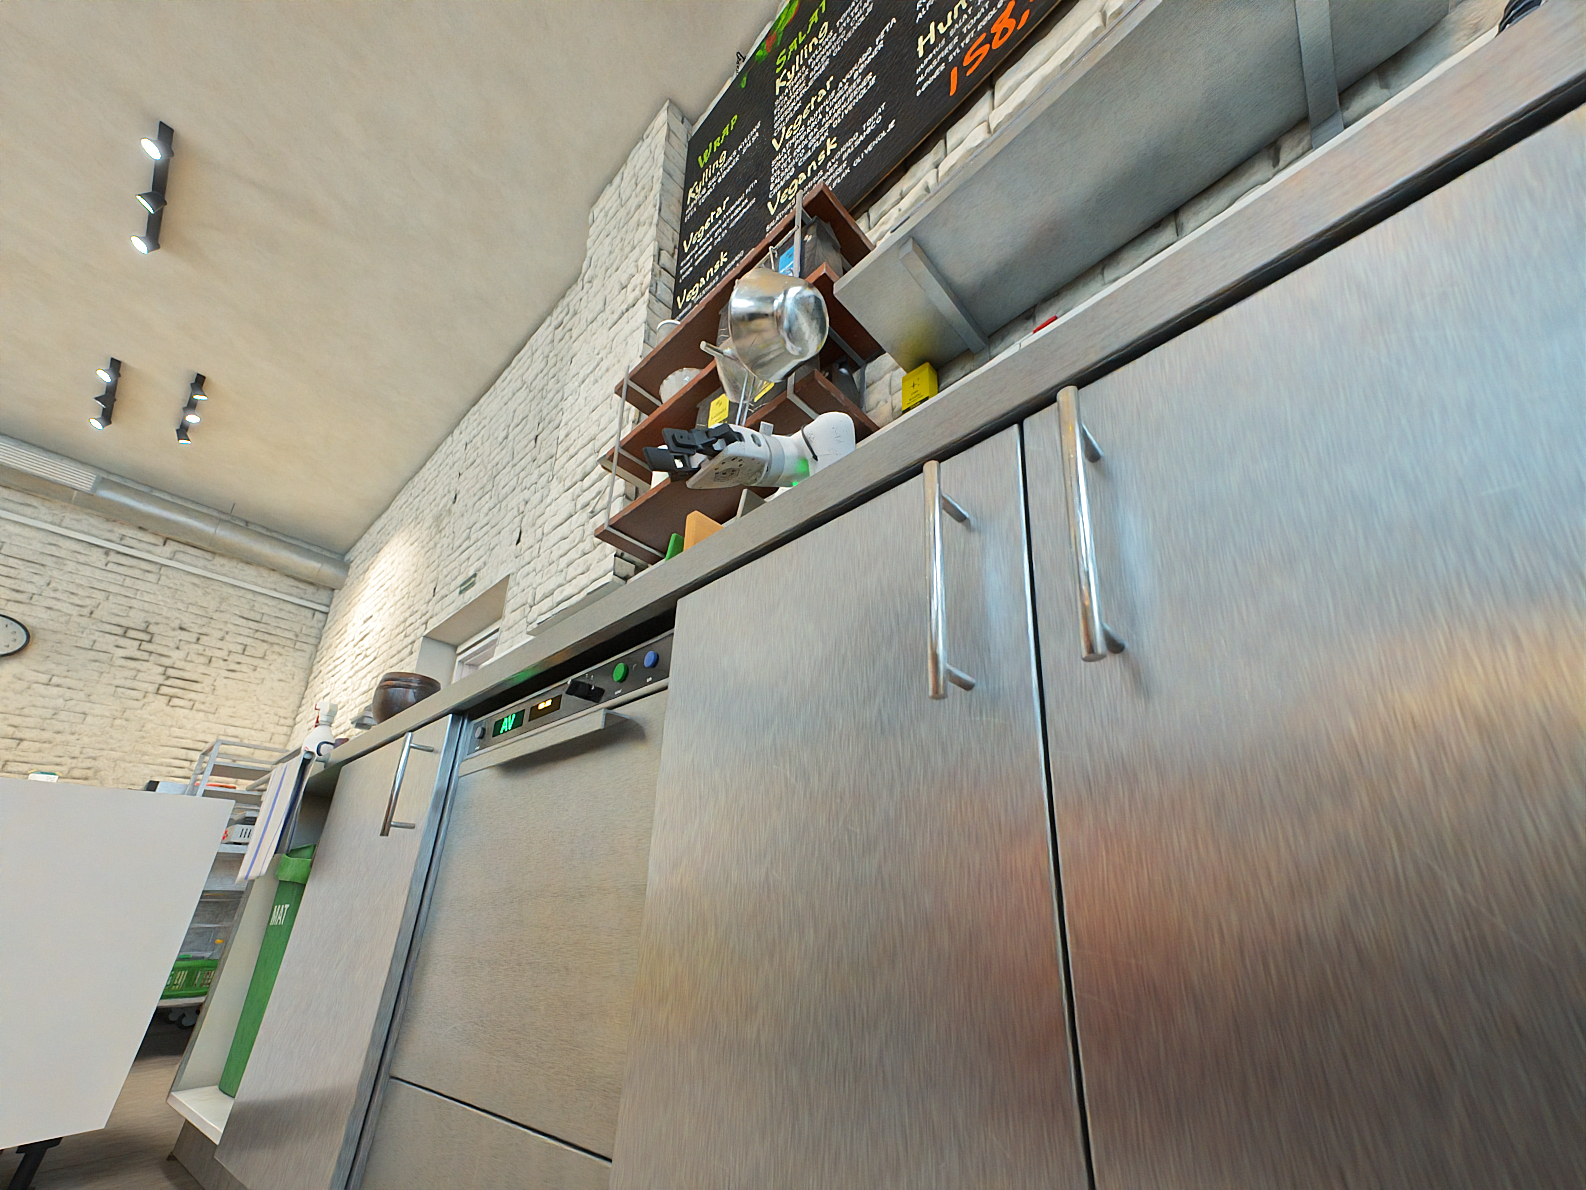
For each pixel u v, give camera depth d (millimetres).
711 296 1880
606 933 699
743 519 660
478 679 1059
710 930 549
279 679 5787
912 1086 394
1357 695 302
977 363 1457
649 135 2949
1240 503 355
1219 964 309
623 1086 573
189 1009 4060
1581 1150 240
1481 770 272
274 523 5874
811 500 592
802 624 570
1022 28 1575
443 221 3381
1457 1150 255
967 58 1680
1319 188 366
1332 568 320
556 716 914
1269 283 384
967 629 451
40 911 1623
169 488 5514
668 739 665
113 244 3680
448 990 915
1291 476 342
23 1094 1577
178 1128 2008
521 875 863
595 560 2306
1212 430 375
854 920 453
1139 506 391
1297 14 993
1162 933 327
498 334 3942
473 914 928
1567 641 268
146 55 2954
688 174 2738
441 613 3835
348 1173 938
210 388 4500
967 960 390
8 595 4926
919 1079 393
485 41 2764
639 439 2029
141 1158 1769
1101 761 367
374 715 1519
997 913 385
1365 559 313
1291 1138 281
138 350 4277
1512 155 325
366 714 3718
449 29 2746
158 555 5452
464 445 4385
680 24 2672
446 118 2998
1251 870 310
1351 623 310
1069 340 446
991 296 1375
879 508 541
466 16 2708
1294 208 372
